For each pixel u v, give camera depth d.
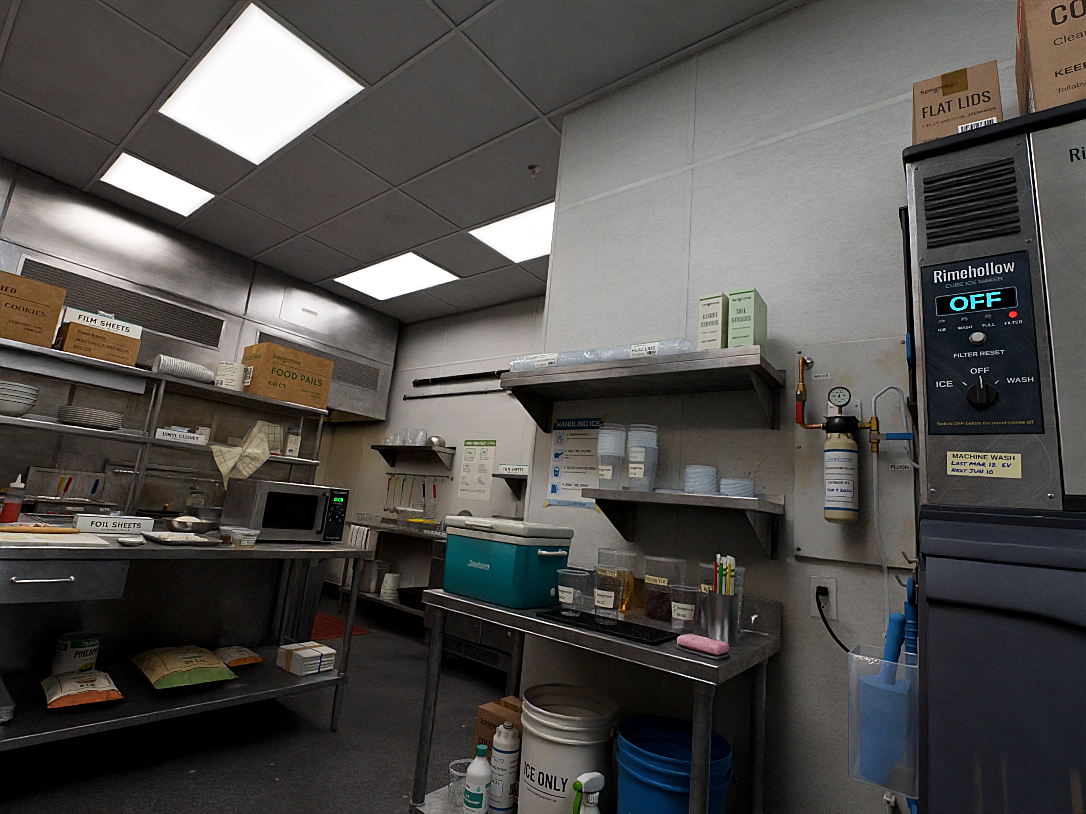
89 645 2.326
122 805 1.883
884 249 1.635
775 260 1.841
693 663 1.203
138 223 4.114
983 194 1.080
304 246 4.442
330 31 2.313
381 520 5.725
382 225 3.969
